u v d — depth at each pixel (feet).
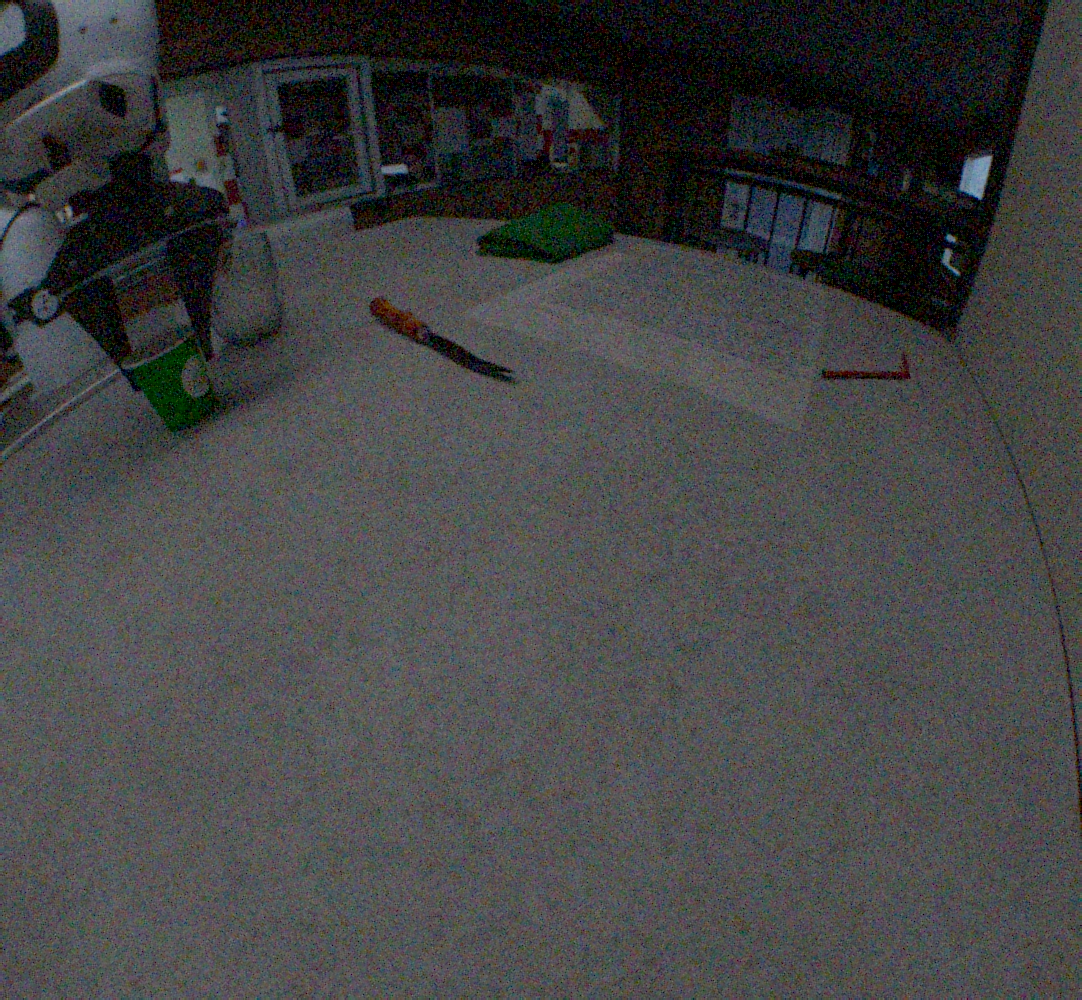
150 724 0.340
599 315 1.143
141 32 0.351
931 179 2.382
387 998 0.168
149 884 0.197
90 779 0.262
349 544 0.561
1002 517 0.510
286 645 0.443
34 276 0.832
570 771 0.343
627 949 0.208
